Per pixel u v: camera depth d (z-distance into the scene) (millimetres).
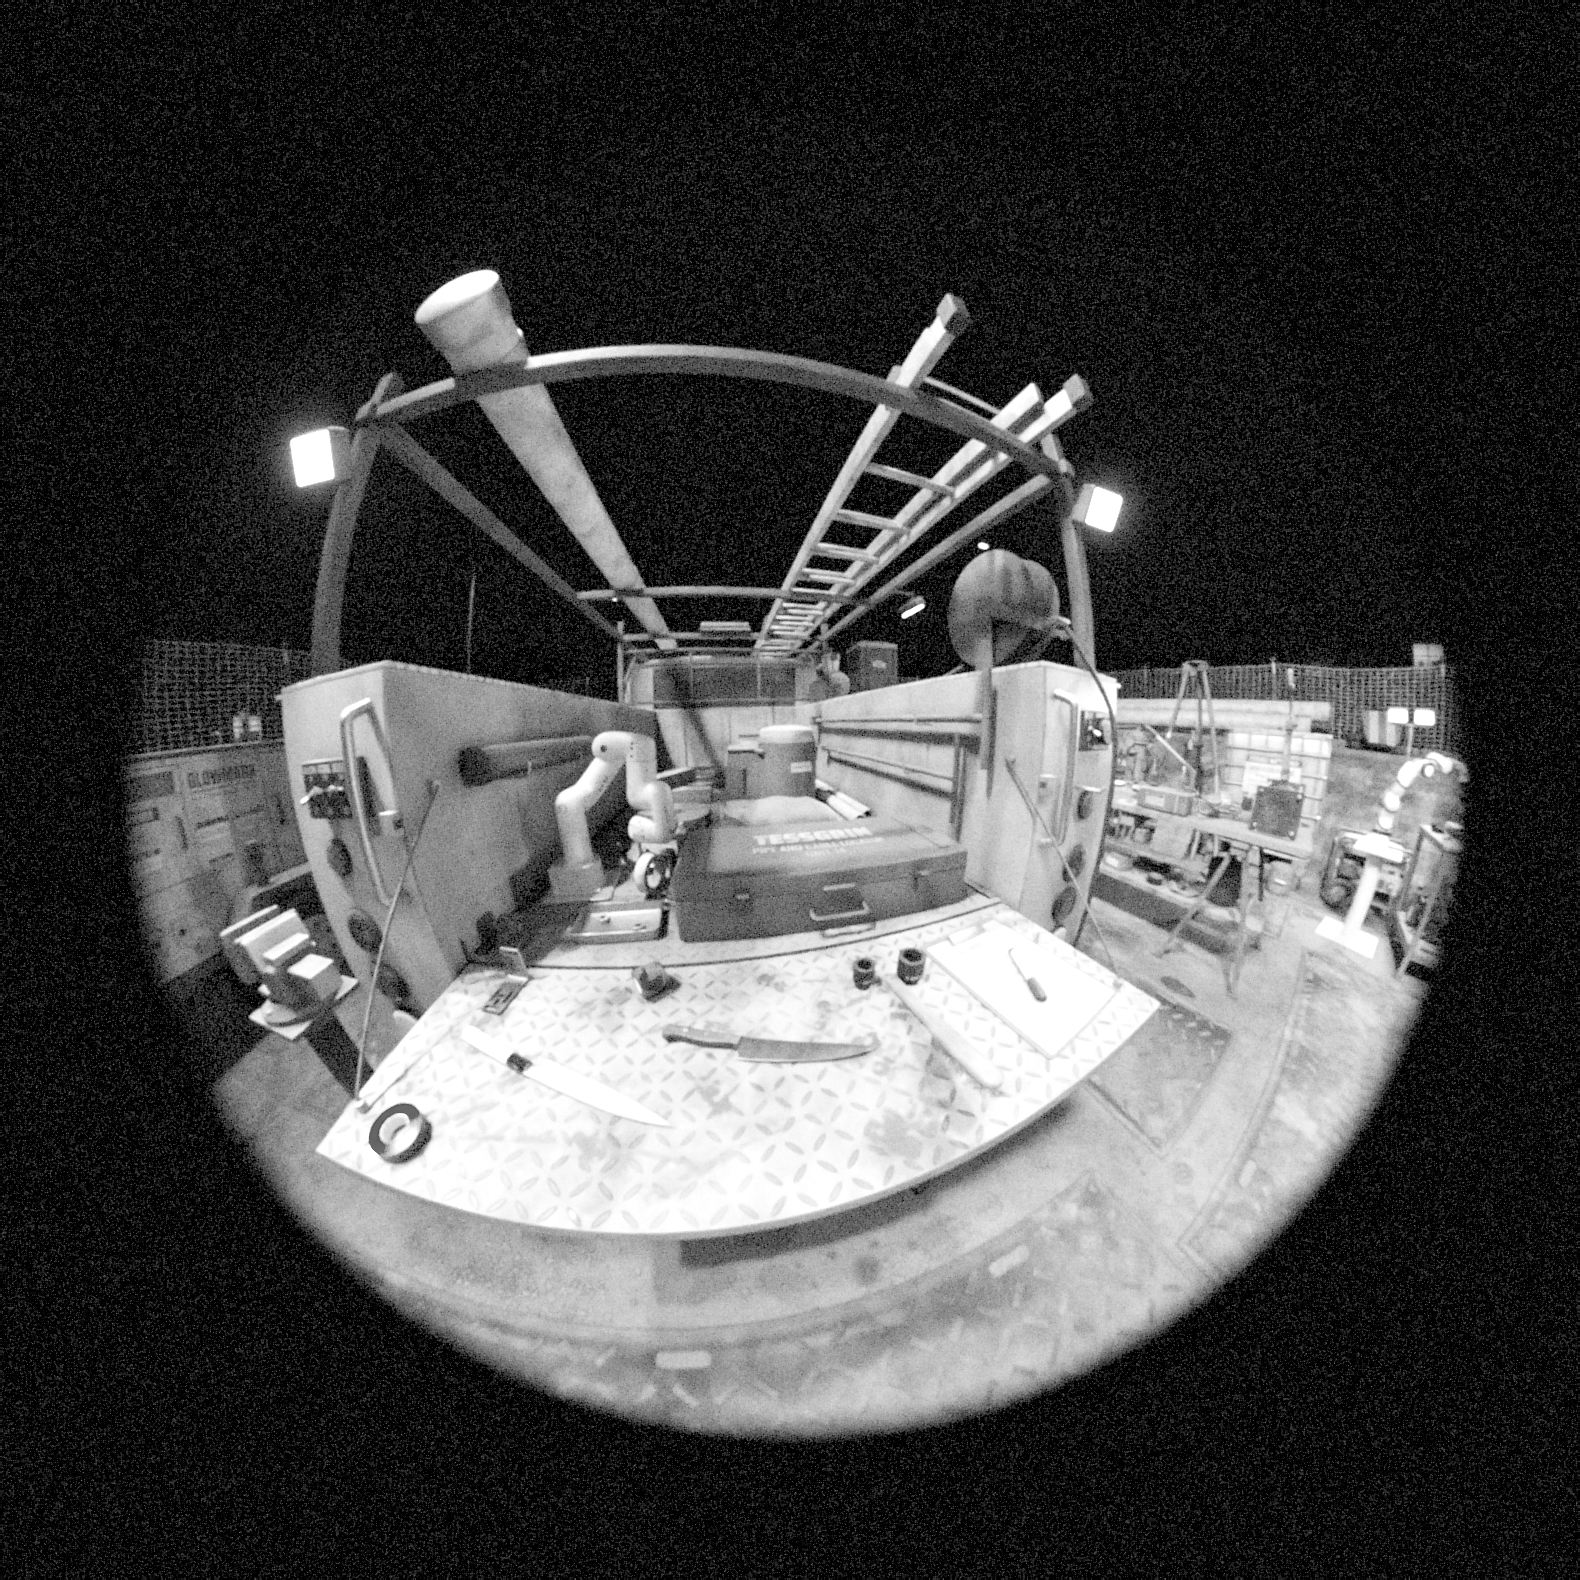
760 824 1205
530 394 379
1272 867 1208
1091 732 598
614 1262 277
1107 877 2119
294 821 693
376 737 317
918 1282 255
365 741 310
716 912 610
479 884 527
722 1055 358
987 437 530
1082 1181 375
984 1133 219
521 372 281
